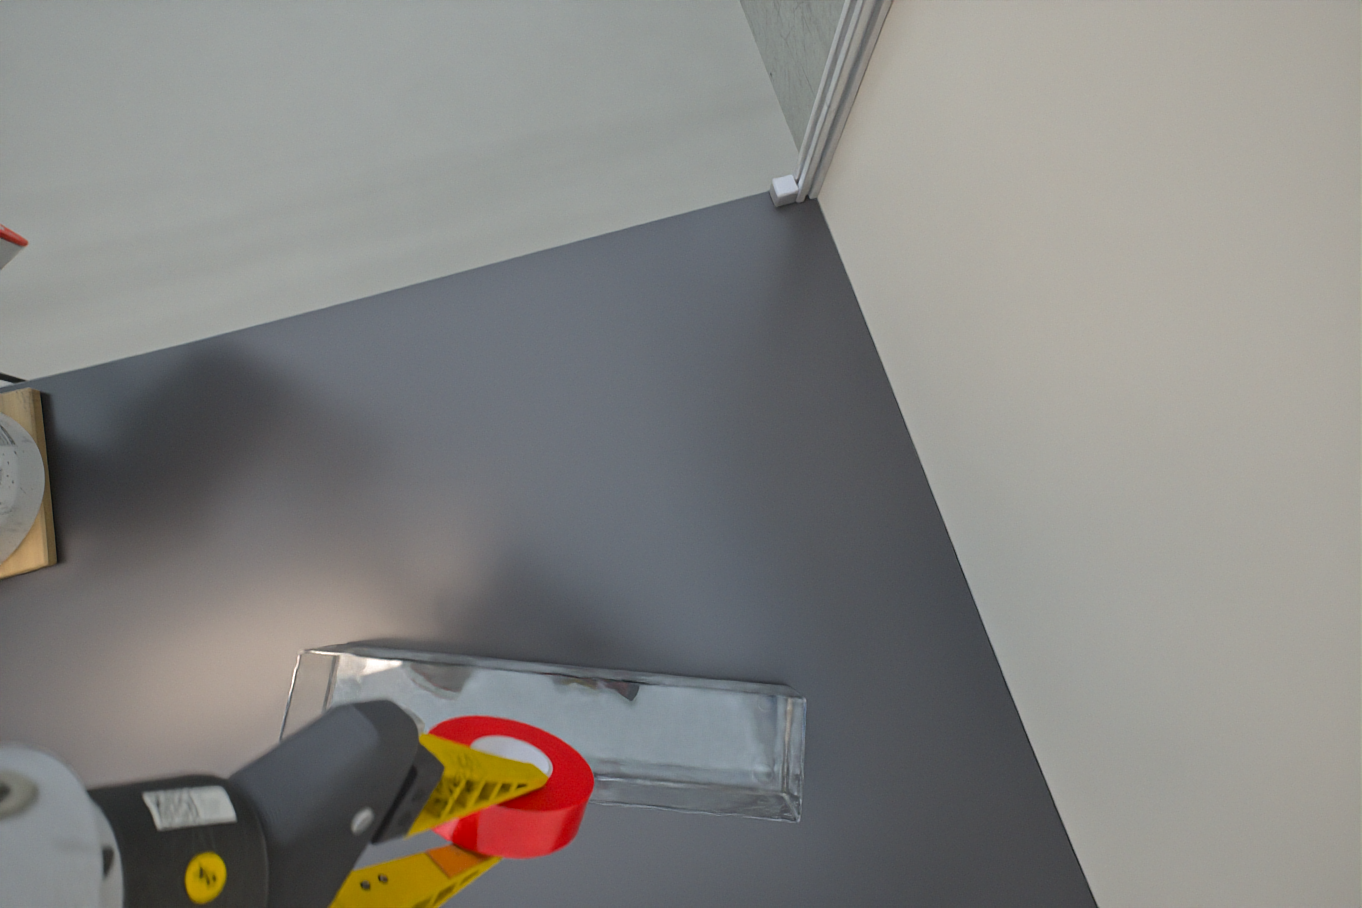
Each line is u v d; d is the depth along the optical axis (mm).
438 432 516
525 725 331
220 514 498
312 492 503
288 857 153
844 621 489
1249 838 300
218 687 470
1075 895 451
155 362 524
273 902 154
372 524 498
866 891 449
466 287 544
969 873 453
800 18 1312
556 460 513
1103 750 387
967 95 337
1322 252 201
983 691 480
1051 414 344
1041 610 407
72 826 112
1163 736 332
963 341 407
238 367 524
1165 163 241
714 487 510
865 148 459
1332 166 193
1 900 100
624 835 453
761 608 490
